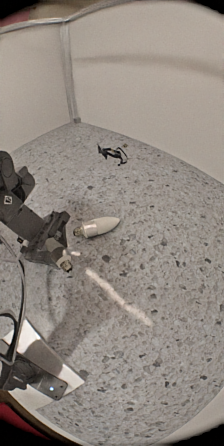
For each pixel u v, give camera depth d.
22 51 0.364
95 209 0.490
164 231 0.442
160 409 0.152
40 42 0.380
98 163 0.632
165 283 0.357
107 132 0.817
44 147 0.748
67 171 0.606
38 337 0.261
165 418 0.127
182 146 0.609
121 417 0.142
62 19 0.286
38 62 0.489
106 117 0.782
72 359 0.248
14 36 0.240
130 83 0.538
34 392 0.163
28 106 0.662
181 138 0.586
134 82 0.523
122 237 0.433
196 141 0.545
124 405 0.170
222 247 0.405
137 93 0.560
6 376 0.111
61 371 0.216
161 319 0.306
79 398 0.180
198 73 0.333
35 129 0.800
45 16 0.320
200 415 0.101
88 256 0.401
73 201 0.511
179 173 0.597
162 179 0.572
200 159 0.586
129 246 0.417
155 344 0.271
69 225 0.457
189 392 0.175
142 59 0.410
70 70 0.638
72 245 0.419
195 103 0.434
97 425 0.119
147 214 0.478
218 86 0.323
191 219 0.465
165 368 0.231
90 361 0.248
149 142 0.718
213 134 0.471
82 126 0.890
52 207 0.498
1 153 0.188
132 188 0.542
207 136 0.495
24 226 0.256
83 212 0.484
